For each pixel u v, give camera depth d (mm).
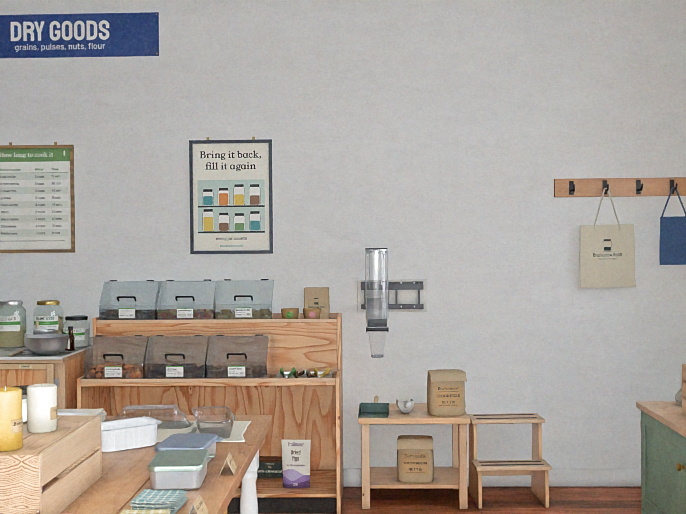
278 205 5054
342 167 5040
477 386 5035
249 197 5050
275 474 4866
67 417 2207
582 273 4953
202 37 5053
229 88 5052
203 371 4593
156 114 5068
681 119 4976
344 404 5060
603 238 4947
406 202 5031
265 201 5047
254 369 4587
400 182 5031
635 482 5004
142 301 5053
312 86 5038
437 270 5032
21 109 5091
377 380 5052
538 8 4991
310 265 5054
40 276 5103
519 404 5029
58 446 1923
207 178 5055
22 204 5091
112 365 4707
